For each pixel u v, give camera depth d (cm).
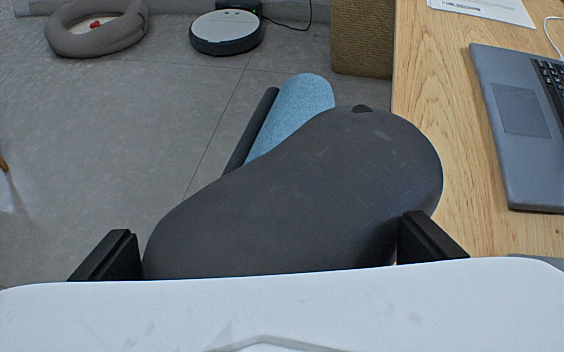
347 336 5.1
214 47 202.4
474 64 64.6
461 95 60.9
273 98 42.2
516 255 42.1
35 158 164.3
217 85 192.0
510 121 54.4
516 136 52.5
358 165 14.7
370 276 6.7
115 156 163.9
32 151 167.2
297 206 13.5
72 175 157.6
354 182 14.2
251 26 209.5
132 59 209.2
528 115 55.3
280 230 12.9
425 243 11.3
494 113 55.6
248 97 185.7
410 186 14.6
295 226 13.0
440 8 79.0
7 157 165.2
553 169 48.5
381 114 16.7
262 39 217.2
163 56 209.6
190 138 169.6
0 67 215.0
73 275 10.1
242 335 5.3
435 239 11.2
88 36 203.3
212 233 12.7
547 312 5.0
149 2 237.7
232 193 13.8
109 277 10.9
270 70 198.7
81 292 6.5
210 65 202.7
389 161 14.9
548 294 5.5
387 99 183.7
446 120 57.1
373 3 168.9
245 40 203.5
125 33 207.8
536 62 64.4
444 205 47.6
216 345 5.1
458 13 78.5
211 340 5.2
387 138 15.6
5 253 133.2
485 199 47.9
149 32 226.7
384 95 185.5
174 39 220.2
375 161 14.8
